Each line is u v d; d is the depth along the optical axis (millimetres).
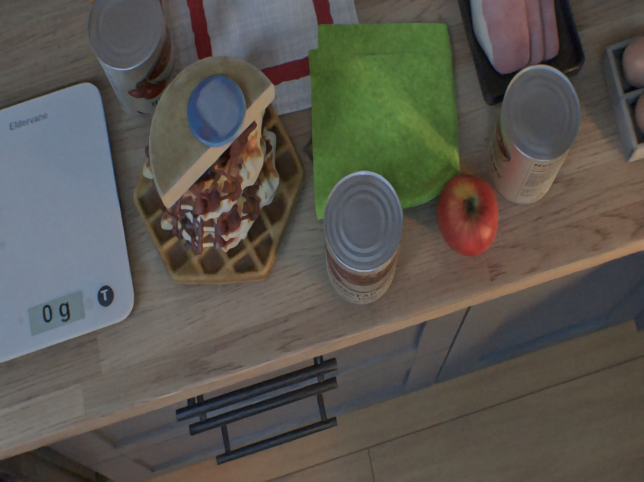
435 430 1915
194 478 1902
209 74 925
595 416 1916
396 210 944
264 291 1043
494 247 1050
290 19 1110
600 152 1071
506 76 1089
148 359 1029
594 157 1070
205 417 1230
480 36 1094
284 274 1047
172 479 1902
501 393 1928
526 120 962
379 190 949
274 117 1064
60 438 1042
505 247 1050
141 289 1046
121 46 985
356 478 1897
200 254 1015
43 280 1031
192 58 1101
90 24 992
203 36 1107
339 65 1087
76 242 1039
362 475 1898
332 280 1025
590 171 1067
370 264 933
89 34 988
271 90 930
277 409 1530
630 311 1717
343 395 1649
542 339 1725
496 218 1008
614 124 1078
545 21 1097
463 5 1087
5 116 1072
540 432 1911
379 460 1904
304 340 1031
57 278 1031
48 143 1064
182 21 1111
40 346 1016
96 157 1060
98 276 1031
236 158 937
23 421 1017
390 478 1896
